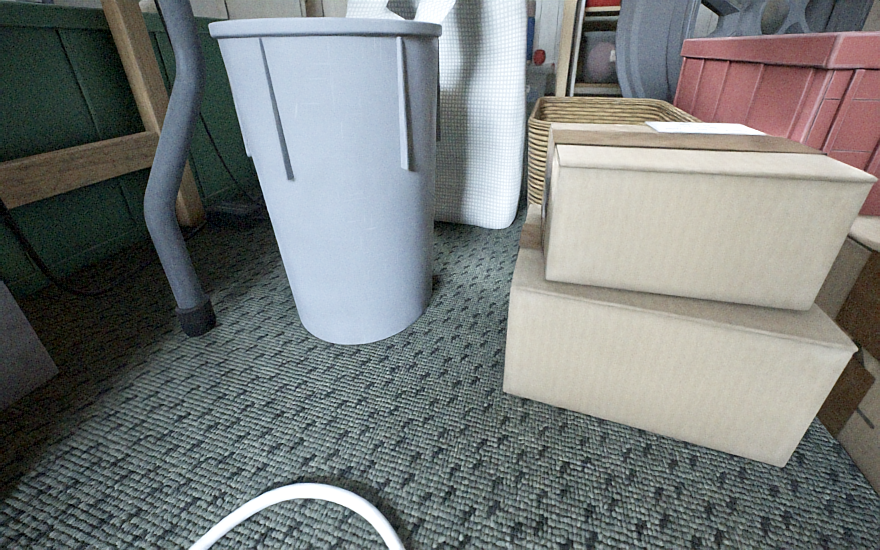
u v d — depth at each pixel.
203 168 0.665
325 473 0.254
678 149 0.244
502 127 0.519
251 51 0.245
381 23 0.244
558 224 0.242
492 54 0.496
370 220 0.305
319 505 0.237
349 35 0.240
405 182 0.312
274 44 0.238
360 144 0.274
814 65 0.300
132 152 0.509
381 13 0.386
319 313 0.350
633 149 0.246
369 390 0.315
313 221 0.299
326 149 0.270
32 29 0.428
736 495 0.239
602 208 0.231
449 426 0.285
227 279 0.470
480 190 0.580
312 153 0.271
